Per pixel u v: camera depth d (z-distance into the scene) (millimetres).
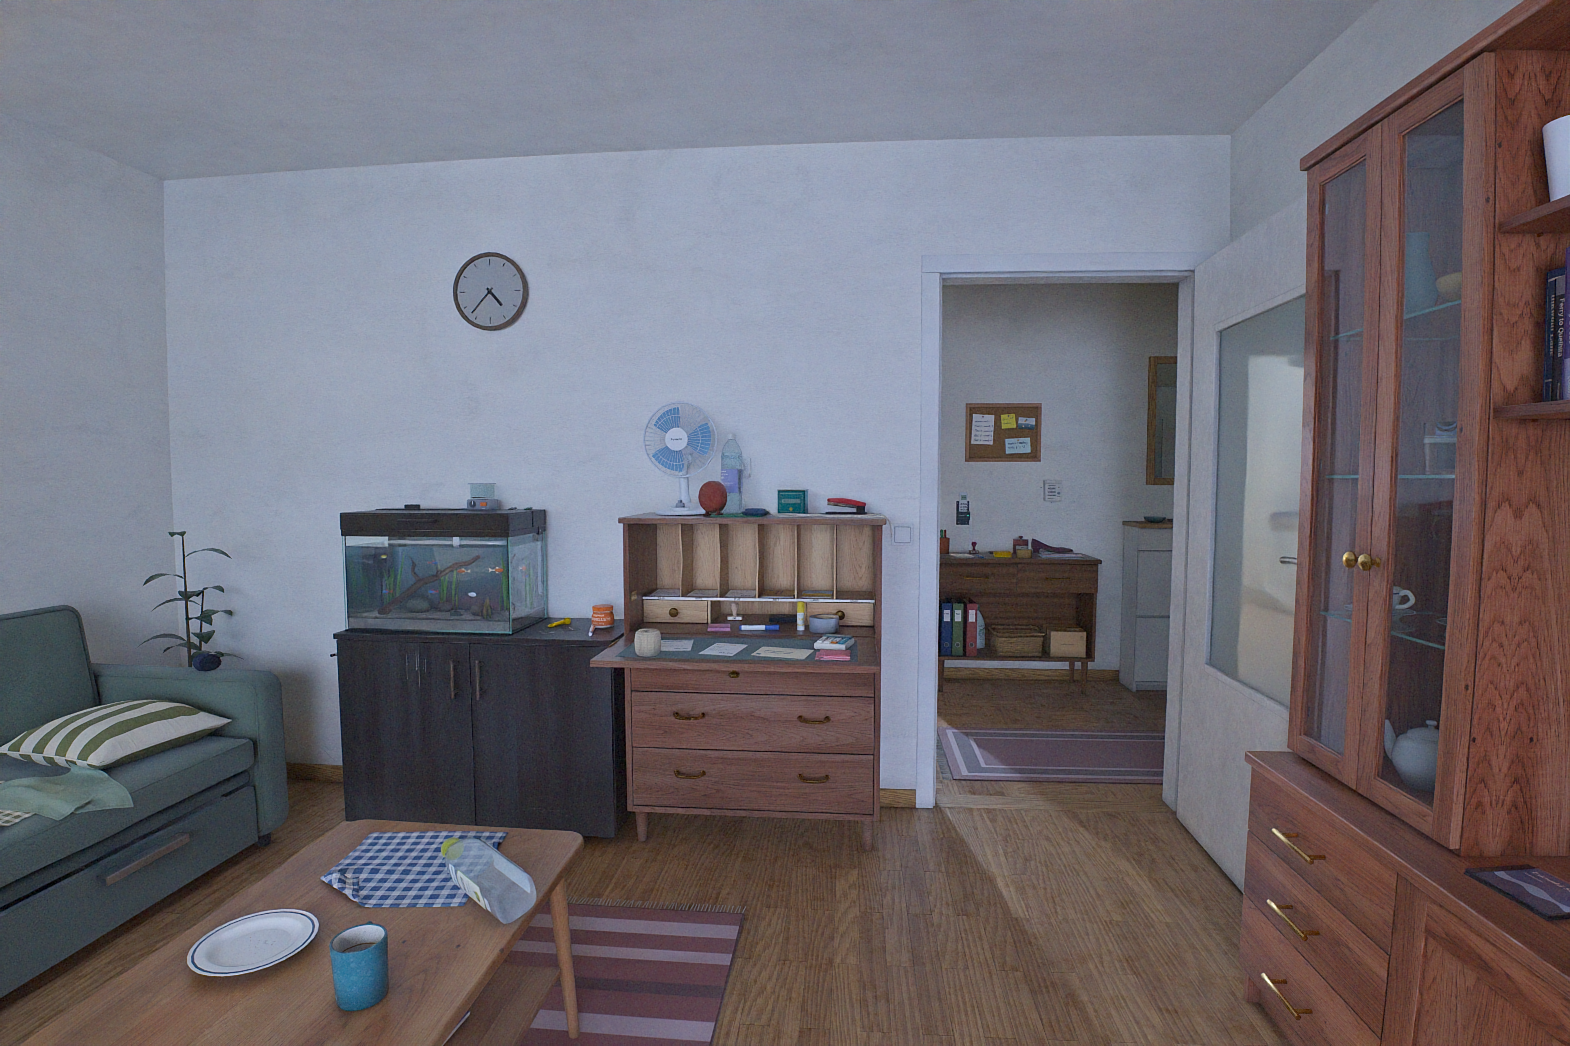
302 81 2276
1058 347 4594
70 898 1806
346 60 2167
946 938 2049
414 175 2914
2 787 1880
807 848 2566
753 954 1982
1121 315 4550
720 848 2565
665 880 2355
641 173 2838
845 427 2831
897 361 2800
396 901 1384
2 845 1644
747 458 2846
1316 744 1626
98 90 2271
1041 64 2217
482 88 2352
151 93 2307
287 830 2646
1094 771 3214
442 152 2821
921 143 2744
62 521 2623
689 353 2864
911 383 2800
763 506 2875
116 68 2151
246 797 2394
